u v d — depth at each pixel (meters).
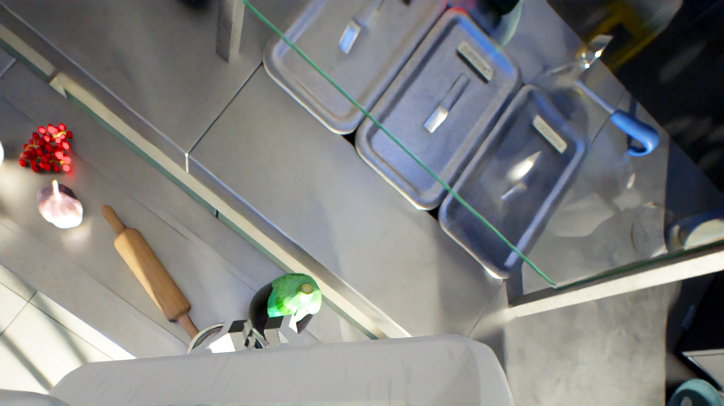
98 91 0.444
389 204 0.501
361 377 0.115
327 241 0.483
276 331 0.176
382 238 0.499
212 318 0.508
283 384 0.123
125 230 0.447
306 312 0.391
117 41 0.433
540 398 0.548
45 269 0.467
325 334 0.540
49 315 1.243
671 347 0.599
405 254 0.506
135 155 0.489
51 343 1.244
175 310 0.458
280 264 0.584
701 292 0.612
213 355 0.152
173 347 0.498
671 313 0.599
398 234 0.504
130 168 0.488
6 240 0.459
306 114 0.479
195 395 0.132
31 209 0.464
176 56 0.447
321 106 0.478
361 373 0.117
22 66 0.463
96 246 0.479
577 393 0.561
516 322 0.540
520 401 0.541
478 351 0.107
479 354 0.106
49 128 0.442
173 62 0.446
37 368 1.235
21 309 1.227
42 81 0.468
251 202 0.464
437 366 0.109
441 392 0.100
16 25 0.427
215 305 0.509
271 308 0.399
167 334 0.493
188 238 0.500
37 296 1.236
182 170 0.505
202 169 0.455
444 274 0.517
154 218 0.494
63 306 0.472
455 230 0.516
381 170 0.494
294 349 0.139
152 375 0.152
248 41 0.464
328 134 0.485
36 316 1.235
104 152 0.482
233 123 0.460
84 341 1.264
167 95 0.444
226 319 0.512
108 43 0.431
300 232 0.476
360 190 0.493
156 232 0.494
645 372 0.588
